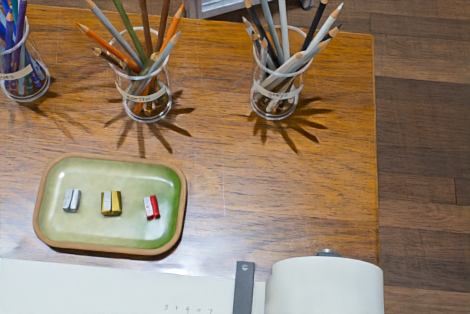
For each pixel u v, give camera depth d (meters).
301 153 0.665
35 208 0.611
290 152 0.665
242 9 1.877
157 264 0.606
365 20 1.873
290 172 0.655
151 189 0.636
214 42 0.728
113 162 0.640
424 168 1.654
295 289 0.485
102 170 0.643
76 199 0.620
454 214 1.597
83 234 0.612
